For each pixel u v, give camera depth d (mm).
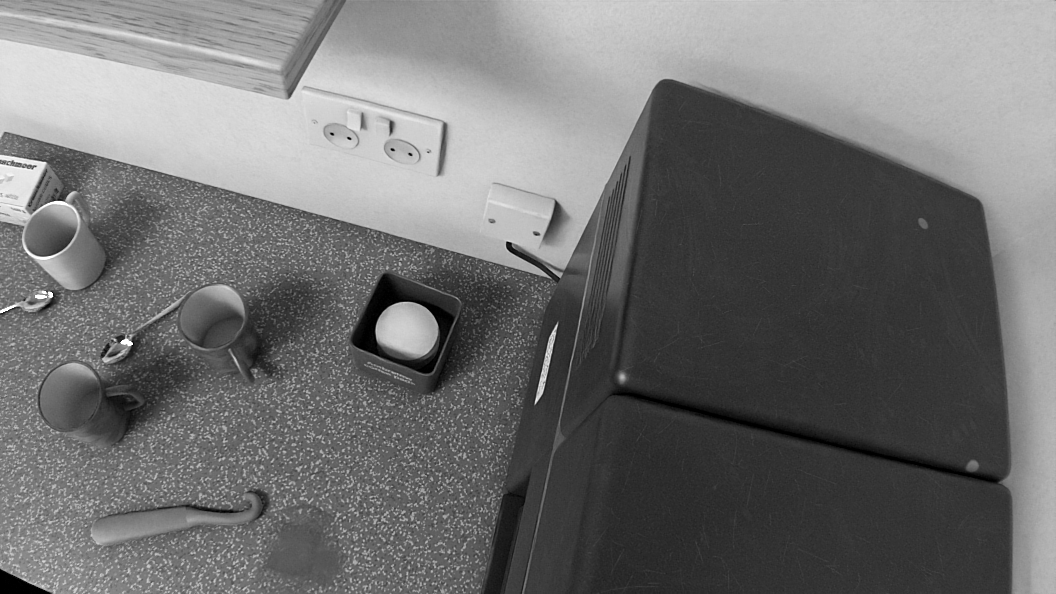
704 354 366
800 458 350
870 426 367
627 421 341
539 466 510
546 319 765
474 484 723
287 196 800
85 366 603
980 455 373
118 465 650
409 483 710
